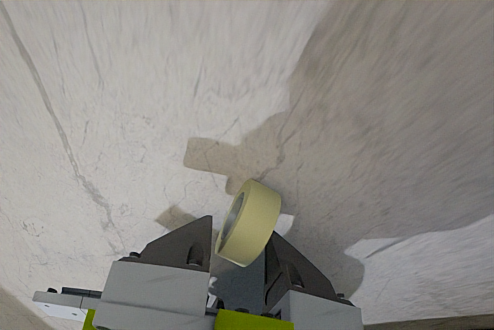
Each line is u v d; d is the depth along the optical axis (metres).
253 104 0.097
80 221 0.200
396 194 0.110
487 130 0.096
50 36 0.104
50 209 0.193
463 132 0.096
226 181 0.134
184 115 0.107
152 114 0.110
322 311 0.087
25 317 0.439
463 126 0.095
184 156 0.127
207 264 0.101
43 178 0.164
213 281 0.219
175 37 0.091
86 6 0.095
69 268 0.265
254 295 0.216
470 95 0.091
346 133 0.097
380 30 0.084
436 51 0.086
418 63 0.087
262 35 0.086
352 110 0.093
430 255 0.130
